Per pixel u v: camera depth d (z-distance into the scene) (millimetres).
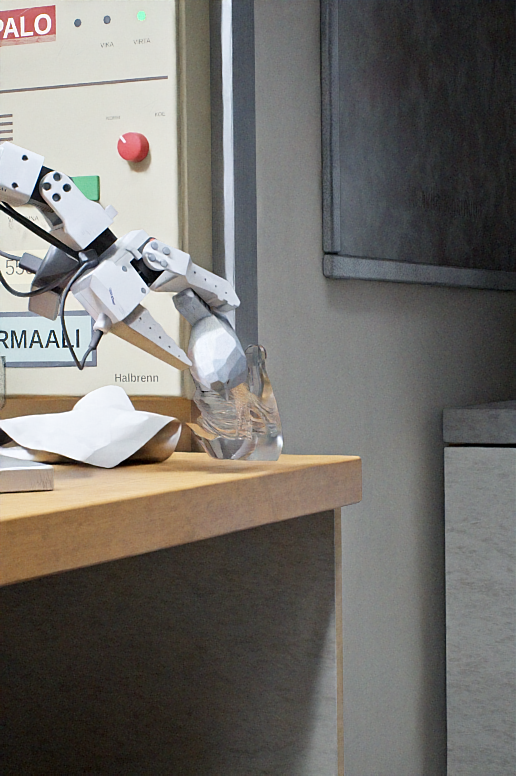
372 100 1796
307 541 1458
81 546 1045
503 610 1915
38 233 1214
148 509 1120
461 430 1928
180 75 1481
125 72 1491
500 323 2210
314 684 1460
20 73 1538
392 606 1869
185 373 1488
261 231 1571
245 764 1491
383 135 1824
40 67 1528
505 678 1917
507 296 2237
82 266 1198
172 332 1479
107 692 1549
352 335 1766
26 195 1180
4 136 1547
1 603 1596
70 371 1525
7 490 1122
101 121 1503
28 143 1536
